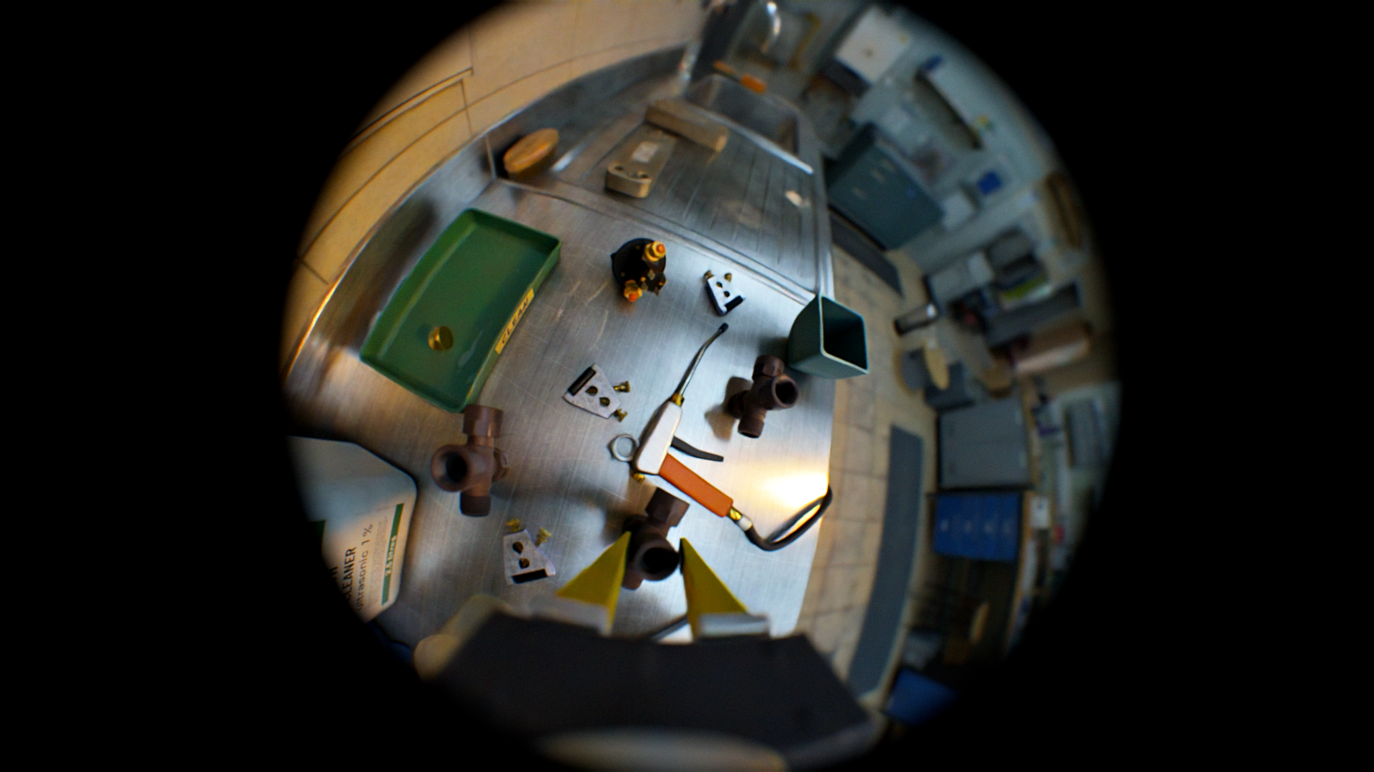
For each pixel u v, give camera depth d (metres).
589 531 0.224
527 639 0.055
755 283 0.392
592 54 0.293
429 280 0.217
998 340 3.586
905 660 1.143
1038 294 2.283
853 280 2.104
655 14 0.333
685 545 0.177
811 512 0.317
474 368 0.221
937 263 2.904
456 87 0.137
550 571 0.190
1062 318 2.406
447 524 0.172
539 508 0.213
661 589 0.228
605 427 0.260
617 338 0.291
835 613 1.167
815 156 0.701
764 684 0.051
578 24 0.208
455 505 0.182
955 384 1.779
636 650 0.063
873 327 2.011
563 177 0.334
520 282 0.262
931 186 1.996
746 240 0.427
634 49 0.388
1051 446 1.163
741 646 0.070
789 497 0.311
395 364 0.184
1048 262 1.913
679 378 0.305
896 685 1.121
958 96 1.118
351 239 0.121
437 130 0.154
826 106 1.726
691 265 0.358
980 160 1.505
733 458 0.300
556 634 0.062
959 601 1.220
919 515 1.655
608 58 0.339
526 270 0.268
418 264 0.196
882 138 1.584
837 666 1.051
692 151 0.461
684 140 0.471
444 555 0.161
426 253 0.201
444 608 0.141
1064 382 2.769
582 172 0.350
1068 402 1.100
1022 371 3.481
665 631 0.209
